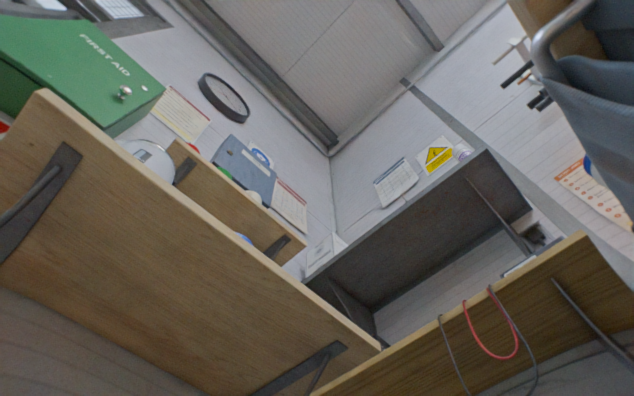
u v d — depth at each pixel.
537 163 1.123
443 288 1.077
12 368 0.510
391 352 0.720
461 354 0.722
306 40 2.515
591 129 0.339
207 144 1.373
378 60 2.583
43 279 0.547
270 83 2.658
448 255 1.132
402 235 1.093
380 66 2.604
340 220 1.865
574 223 0.891
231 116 1.706
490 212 1.054
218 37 2.501
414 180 1.574
